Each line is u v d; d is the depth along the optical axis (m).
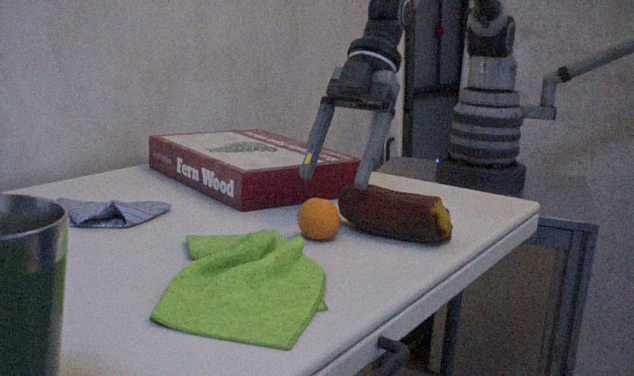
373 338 0.634
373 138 0.828
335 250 0.801
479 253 0.857
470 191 1.115
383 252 0.802
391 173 1.466
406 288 0.698
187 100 1.316
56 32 1.049
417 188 1.117
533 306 1.759
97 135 1.152
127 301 0.633
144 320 0.597
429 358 1.964
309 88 1.661
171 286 0.646
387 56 0.853
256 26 1.447
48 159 1.080
